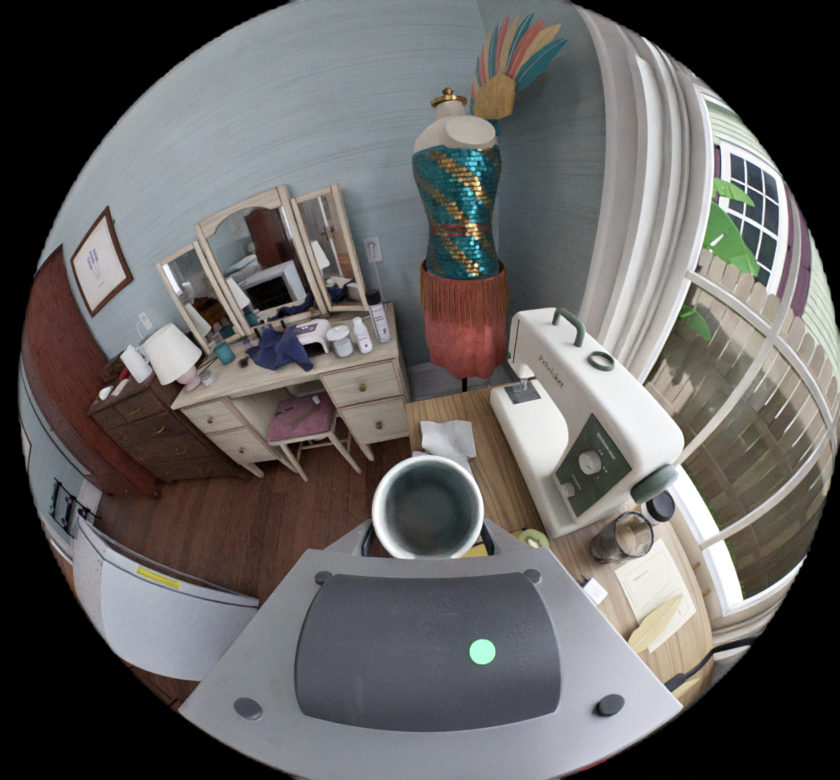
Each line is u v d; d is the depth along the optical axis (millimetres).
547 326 407
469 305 722
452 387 1716
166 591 402
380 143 724
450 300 732
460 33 363
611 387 288
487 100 453
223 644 504
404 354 1478
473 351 834
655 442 220
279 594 54
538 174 627
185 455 1072
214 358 1055
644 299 433
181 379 820
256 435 1063
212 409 893
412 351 1473
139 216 551
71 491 692
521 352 473
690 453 407
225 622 582
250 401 1052
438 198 570
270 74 373
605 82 201
